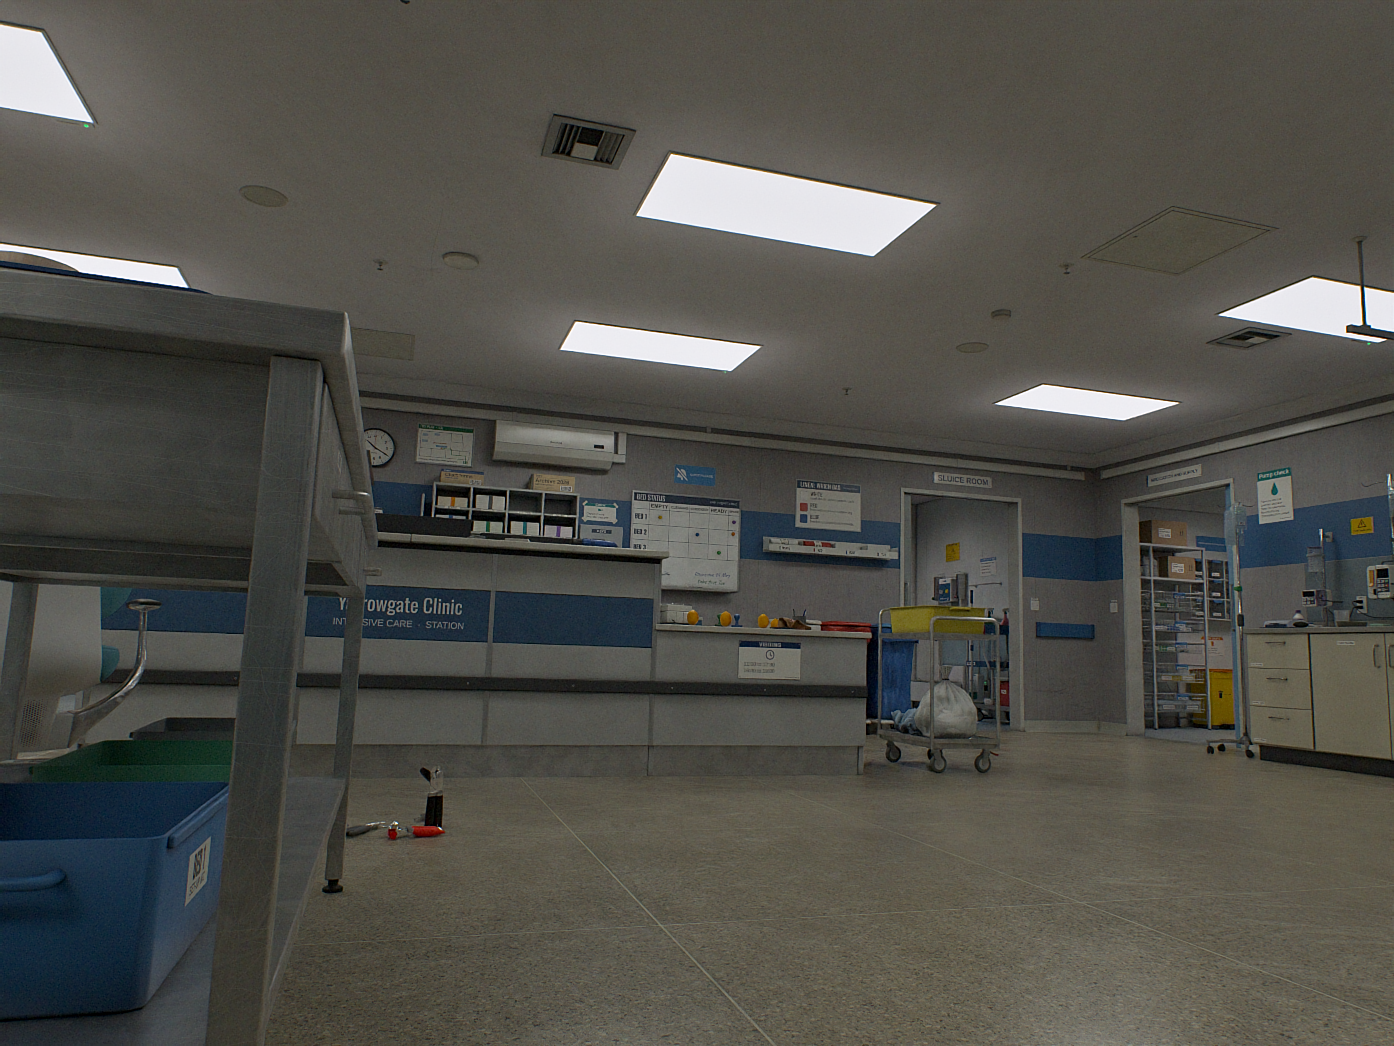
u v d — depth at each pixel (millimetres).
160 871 880
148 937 868
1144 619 9723
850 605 8358
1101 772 5558
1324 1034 1629
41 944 838
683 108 3587
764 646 4957
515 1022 1566
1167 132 3642
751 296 5444
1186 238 4521
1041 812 3977
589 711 4649
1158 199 4164
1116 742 7816
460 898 2323
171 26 3204
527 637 4601
